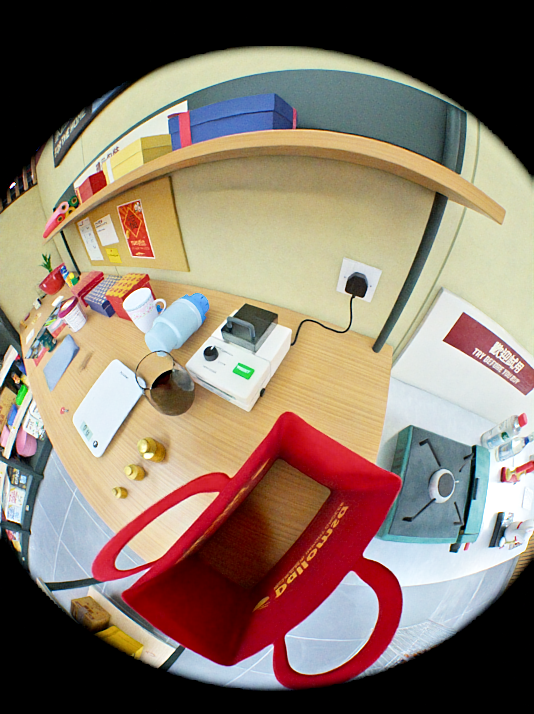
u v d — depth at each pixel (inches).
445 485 11.07
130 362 17.98
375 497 5.97
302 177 10.58
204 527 6.04
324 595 3.15
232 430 14.65
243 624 3.74
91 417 13.58
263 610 4.29
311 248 15.52
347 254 14.56
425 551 10.28
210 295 23.64
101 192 7.68
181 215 16.59
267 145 4.75
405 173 4.85
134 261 24.70
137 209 16.28
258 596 6.08
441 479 11.48
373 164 5.77
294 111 4.76
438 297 12.49
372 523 4.72
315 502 11.73
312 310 21.00
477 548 7.71
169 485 11.97
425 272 12.17
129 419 14.60
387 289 15.25
